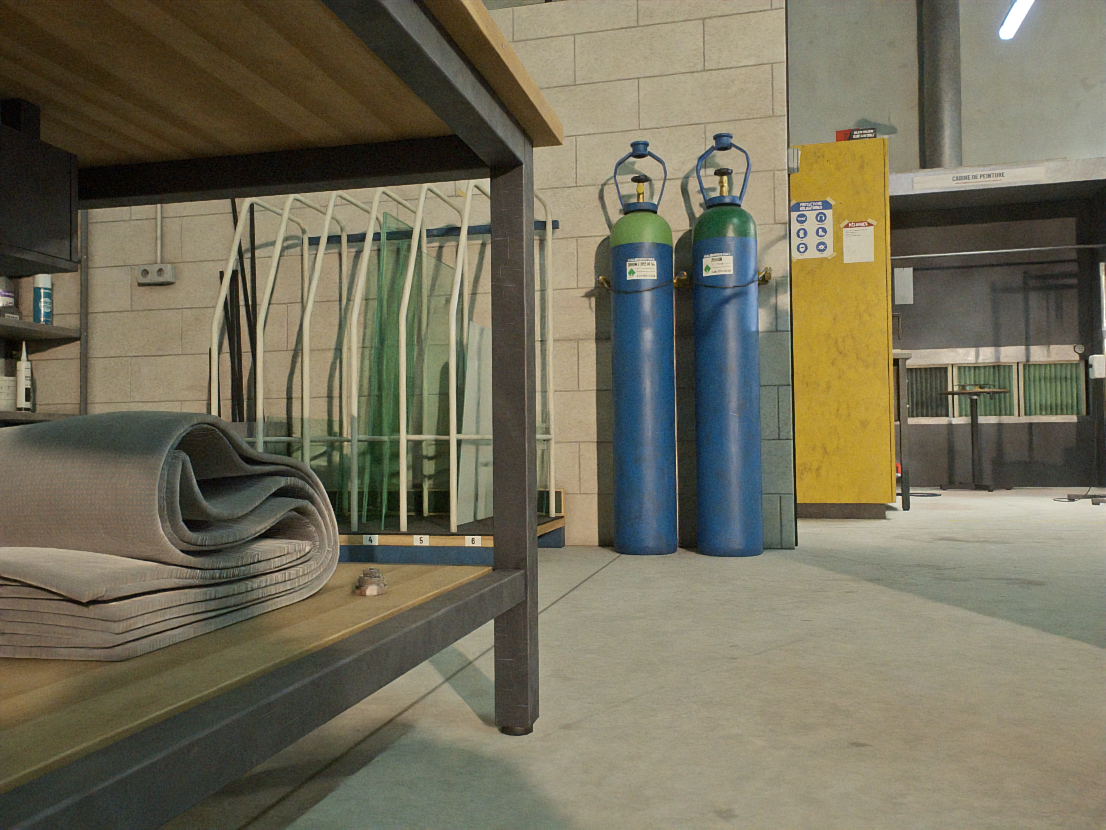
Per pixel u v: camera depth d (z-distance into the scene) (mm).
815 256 4768
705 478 3186
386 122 1216
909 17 8569
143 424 793
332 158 1306
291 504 954
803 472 4745
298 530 1004
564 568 2884
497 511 1231
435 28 917
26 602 720
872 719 1279
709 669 1567
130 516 754
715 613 2087
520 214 1238
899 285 7665
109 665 692
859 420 4689
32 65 1036
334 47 990
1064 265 7847
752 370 3178
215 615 845
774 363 3380
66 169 1170
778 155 3403
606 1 3578
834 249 4748
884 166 4708
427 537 2845
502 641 1223
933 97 8223
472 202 3679
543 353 3588
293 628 822
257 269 3894
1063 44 8258
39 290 3976
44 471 778
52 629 716
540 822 939
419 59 904
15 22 934
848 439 4699
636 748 1163
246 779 1075
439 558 2834
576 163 3585
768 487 3369
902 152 8539
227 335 3917
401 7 833
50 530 777
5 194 1078
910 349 8108
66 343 4102
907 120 8540
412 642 840
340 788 1041
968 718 1283
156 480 756
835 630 1887
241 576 868
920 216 8129
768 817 947
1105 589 2397
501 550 1228
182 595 775
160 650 741
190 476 799
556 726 1258
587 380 3543
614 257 3301
